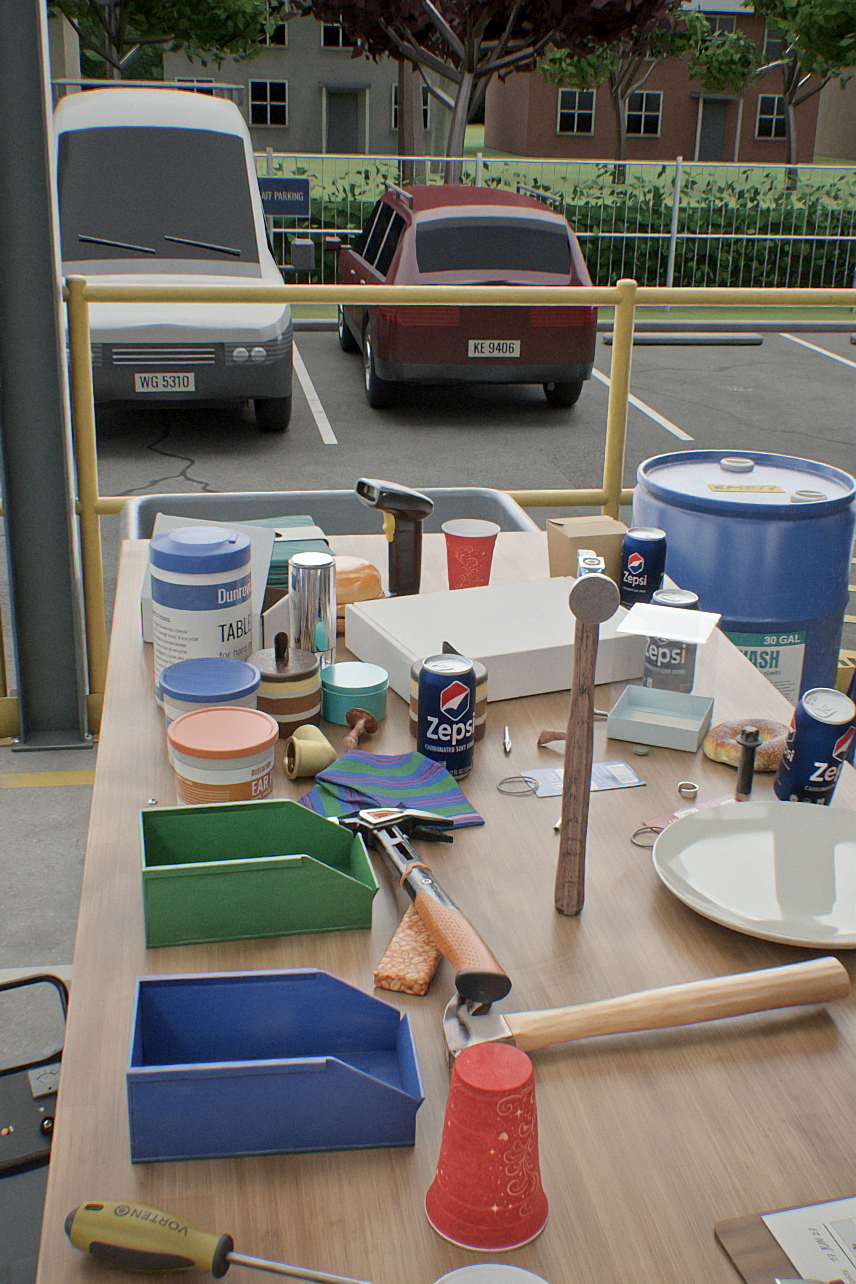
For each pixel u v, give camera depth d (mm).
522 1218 928
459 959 1140
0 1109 1835
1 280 3272
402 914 1292
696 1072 1097
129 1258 884
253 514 3123
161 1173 981
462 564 2013
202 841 1321
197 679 1535
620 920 1293
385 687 1673
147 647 1872
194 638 1631
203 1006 1071
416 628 1790
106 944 1235
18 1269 1839
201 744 1386
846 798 1529
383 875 1355
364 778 1512
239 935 1245
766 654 3151
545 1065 1100
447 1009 1122
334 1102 992
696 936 1273
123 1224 889
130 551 2242
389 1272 905
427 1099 1059
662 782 1552
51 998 2627
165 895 1217
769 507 3042
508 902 1316
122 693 1732
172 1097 974
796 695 3209
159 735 1626
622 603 1999
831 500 3085
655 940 1265
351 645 1867
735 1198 974
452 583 2034
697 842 1402
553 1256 921
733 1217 957
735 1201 971
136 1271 900
